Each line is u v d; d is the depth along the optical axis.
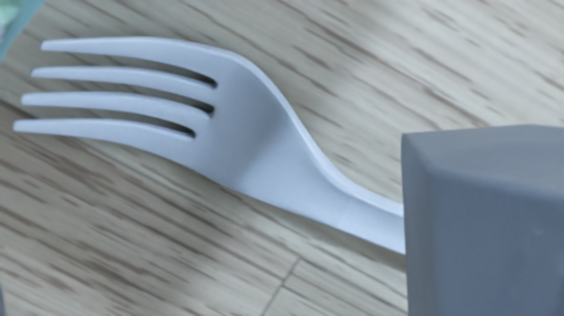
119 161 0.220
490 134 0.106
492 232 0.083
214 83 0.208
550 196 0.076
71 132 0.206
